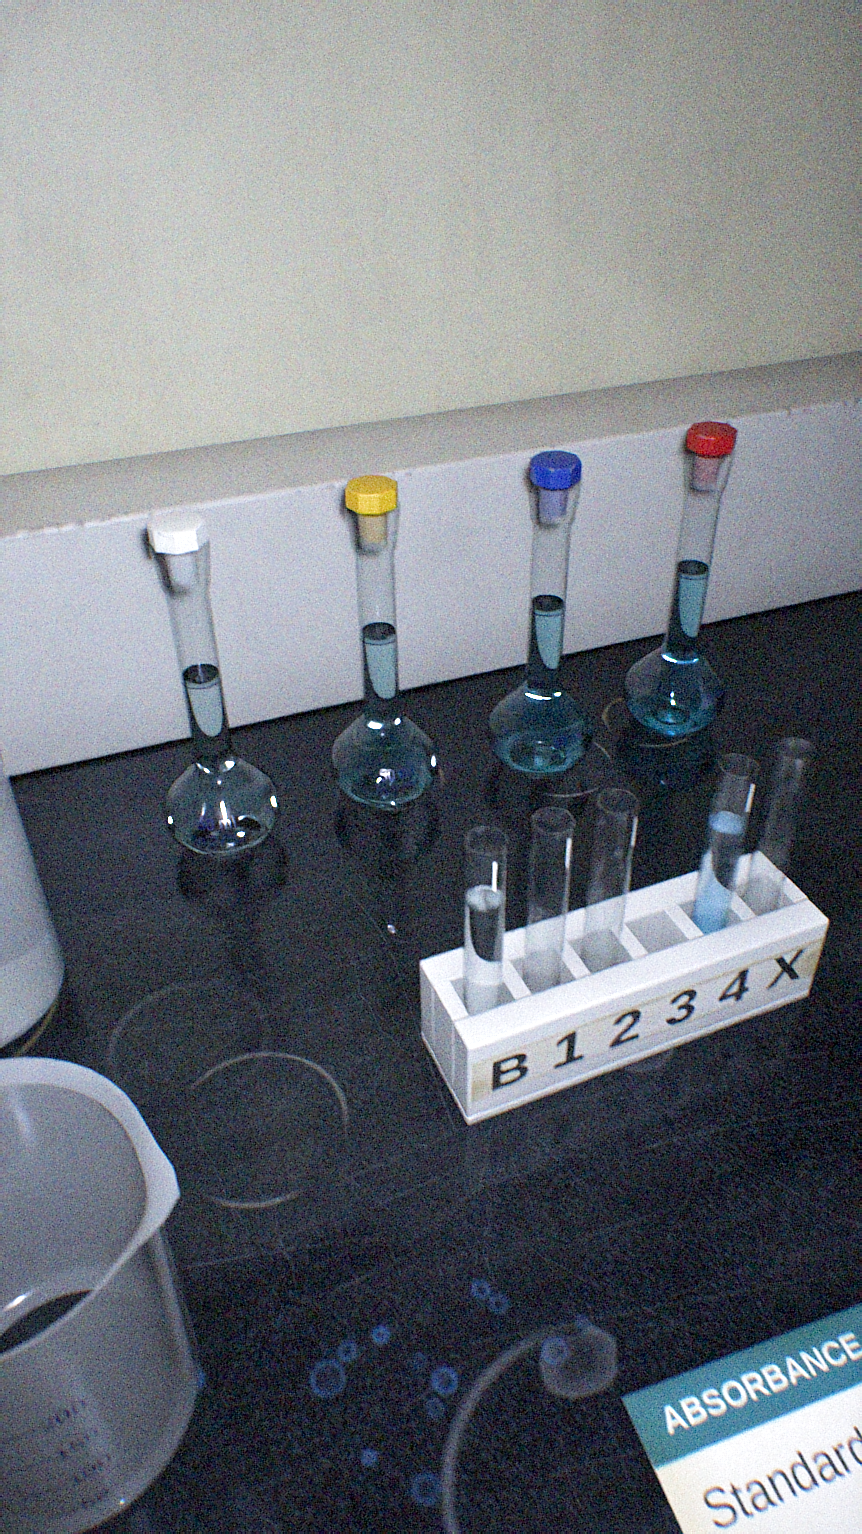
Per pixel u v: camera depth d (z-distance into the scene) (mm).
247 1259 322
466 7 463
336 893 446
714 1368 295
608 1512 269
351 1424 286
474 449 514
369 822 482
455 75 476
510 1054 344
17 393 484
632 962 361
